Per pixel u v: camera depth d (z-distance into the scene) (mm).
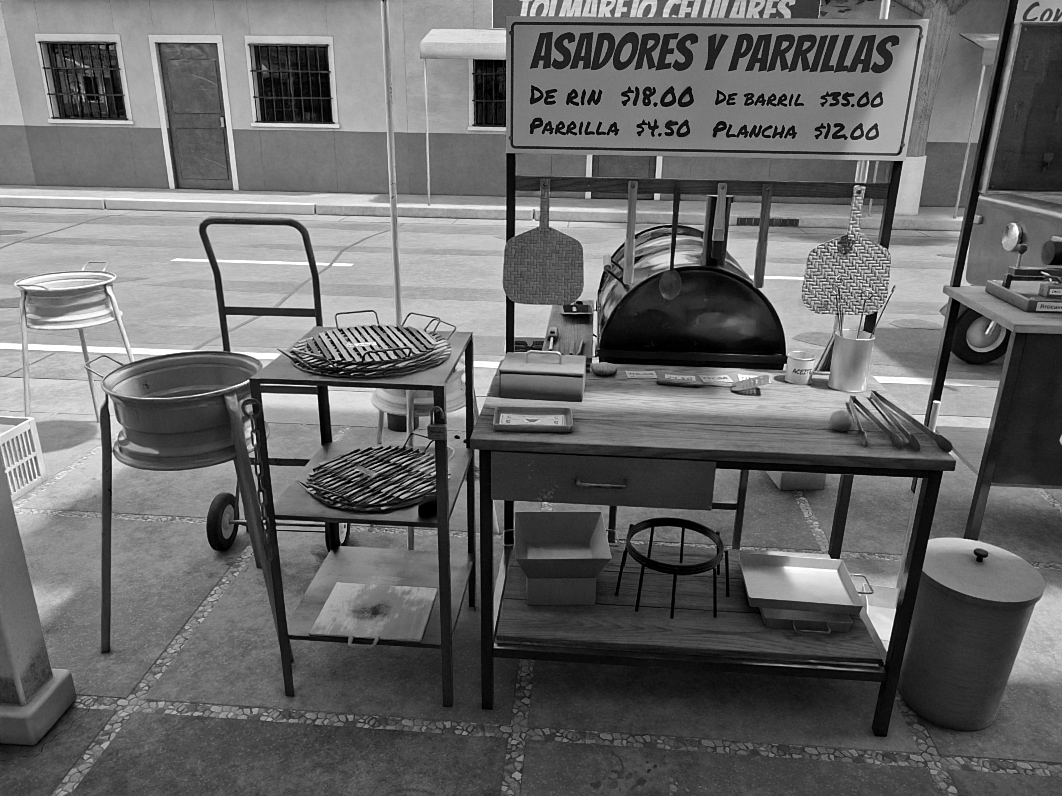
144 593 2634
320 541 2956
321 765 1968
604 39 2072
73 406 4190
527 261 2270
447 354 2044
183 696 2186
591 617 2185
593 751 2022
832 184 2165
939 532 3082
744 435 1900
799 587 2271
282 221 2497
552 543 2380
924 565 2074
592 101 2126
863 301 2230
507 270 2282
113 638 2415
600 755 2010
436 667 2312
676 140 2143
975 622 1976
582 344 2684
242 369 2369
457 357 2044
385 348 2005
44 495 3263
